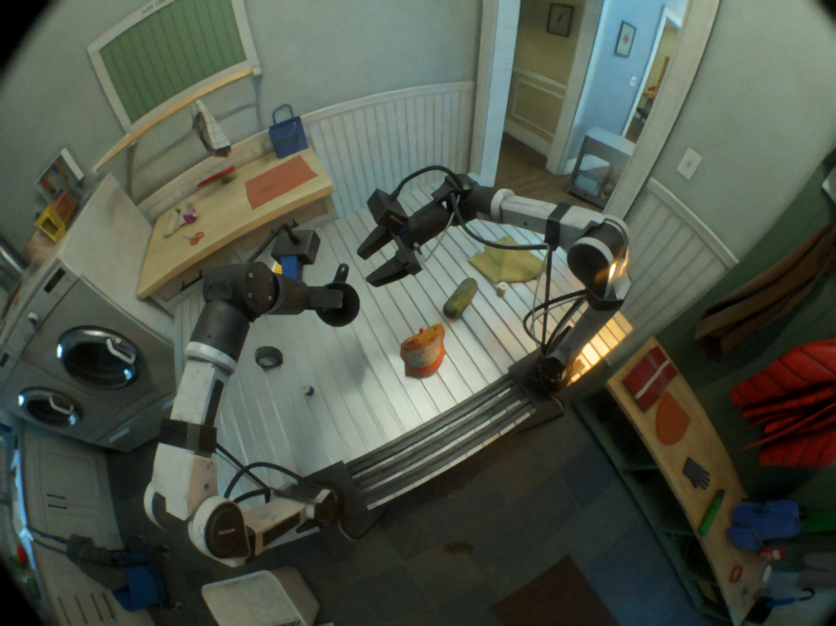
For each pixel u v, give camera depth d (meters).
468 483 1.219
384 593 0.910
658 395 0.906
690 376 0.952
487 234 0.932
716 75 0.341
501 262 0.848
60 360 0.401
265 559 0.939
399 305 0.788
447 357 0.723
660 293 1.019
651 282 1.048
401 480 0.537
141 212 0.853
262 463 0.342
